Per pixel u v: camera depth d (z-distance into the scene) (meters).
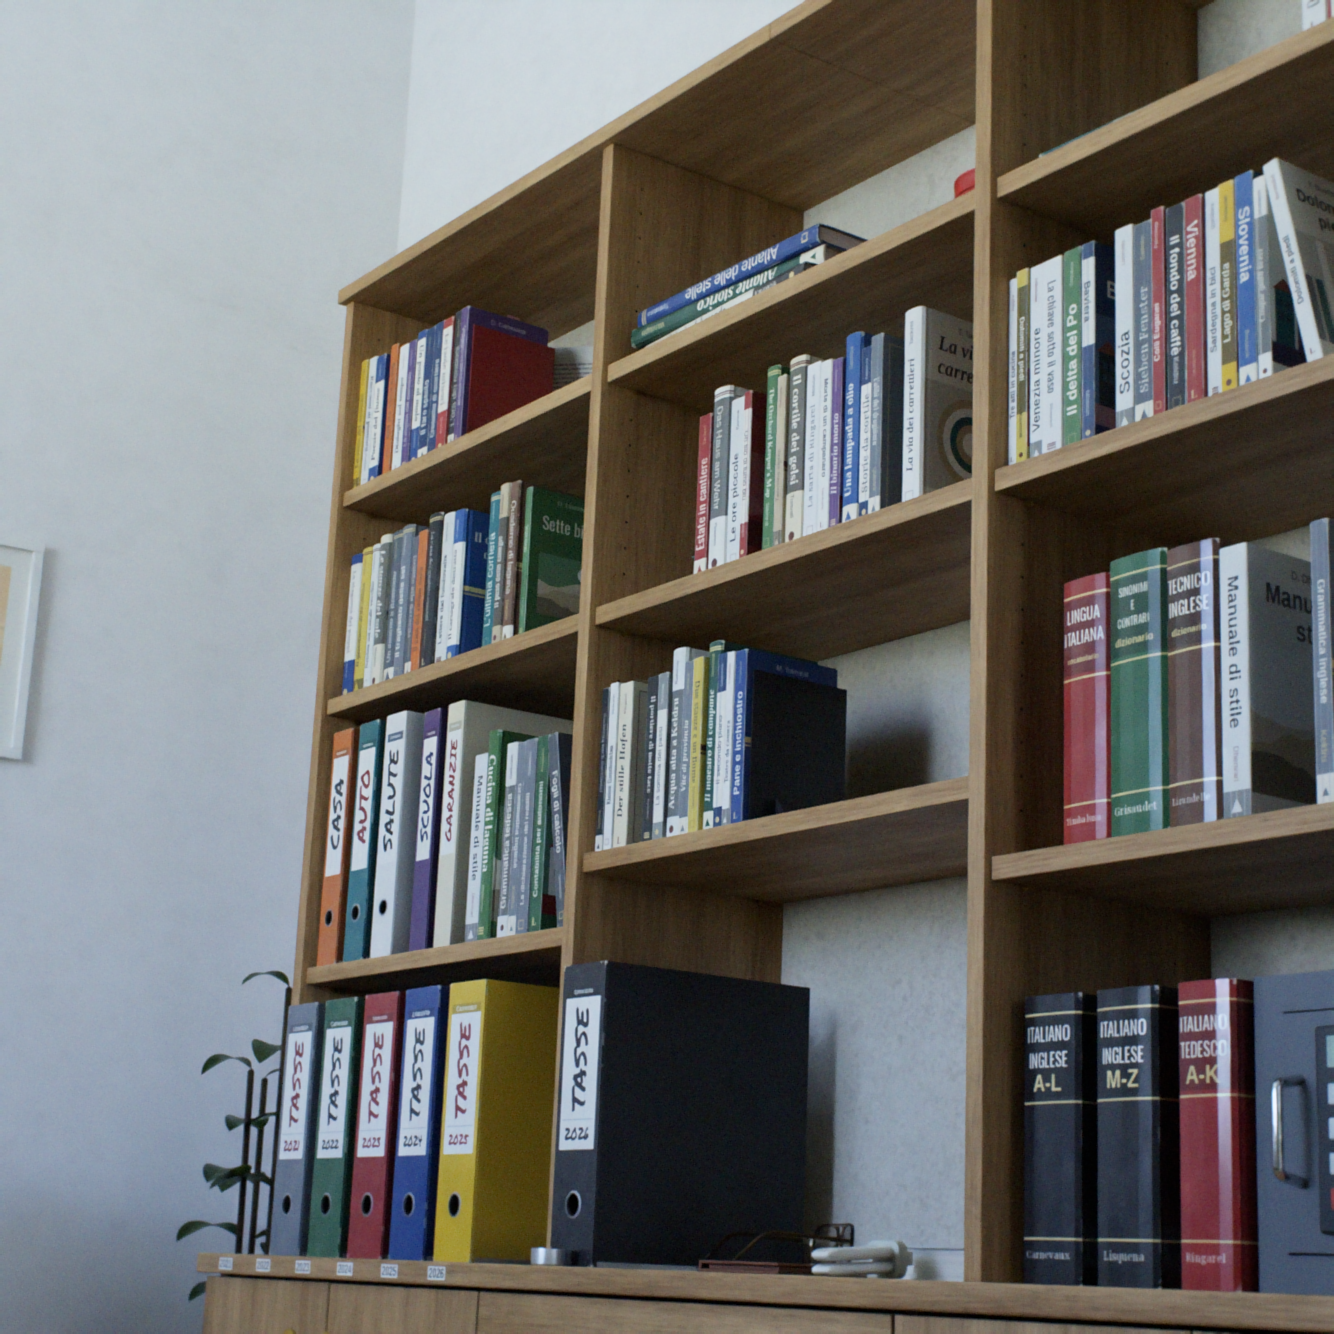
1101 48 2.485
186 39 3.941
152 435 3.778
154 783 3.677
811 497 2.535
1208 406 2.070
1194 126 2.189
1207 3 2.576
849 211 3.038
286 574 3.875
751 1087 2.677
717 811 2.569
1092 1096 2.092
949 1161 2.585
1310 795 2.023
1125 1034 2.048
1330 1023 1.896
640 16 3.589
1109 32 2.497
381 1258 2.887
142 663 3.700
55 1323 3.440
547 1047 2.834
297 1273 2.878
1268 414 2.048
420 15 4.204
